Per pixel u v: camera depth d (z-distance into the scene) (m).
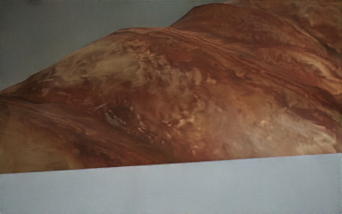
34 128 0.092
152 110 0.096
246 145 0.095
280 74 0.100
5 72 0.255
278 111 0.097
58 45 0.255
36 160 0.090
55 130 0.092
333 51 0.105
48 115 0.095
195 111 0.096
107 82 0.099
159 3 0.253
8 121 0.093
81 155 0.089
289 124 0.096
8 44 0.256
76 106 0.097
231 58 0.101
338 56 0.104
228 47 0.103
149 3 0.253
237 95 0.097
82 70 0.102
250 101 0.097
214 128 0.095
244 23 0.106
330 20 0.106
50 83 0.102
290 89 0.098
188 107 0.096
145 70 0.098
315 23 0.106
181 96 0.096
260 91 0.098
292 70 0.102
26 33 0.256
